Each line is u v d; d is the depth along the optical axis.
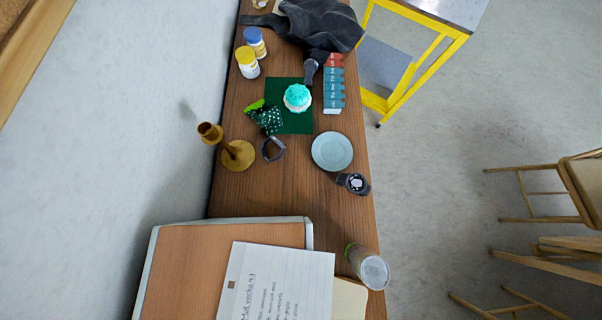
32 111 0.154
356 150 0.475
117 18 0.225
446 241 1.203
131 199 0.244
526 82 1.645
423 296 1.101
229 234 0.245
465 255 1.179
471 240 1.209
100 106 0.206
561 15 1.947
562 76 1.679
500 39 1.808
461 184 1.328
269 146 0.471
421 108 1.526
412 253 1.174
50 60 0.165
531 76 1.669
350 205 0.430
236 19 0.635
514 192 1.320
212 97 0.465
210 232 0.245
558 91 1.623
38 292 0.158
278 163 0.458
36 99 0.156
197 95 0.398
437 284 1.123
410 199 1.283
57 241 0.170
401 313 1.071
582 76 1.686
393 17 1.865
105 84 0.211
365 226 0.416
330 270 0.233
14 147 0.144
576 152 1.436
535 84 1.641
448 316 1.073
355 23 0.604
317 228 0.412
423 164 1.369
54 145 0.168
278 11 0.630
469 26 0.654
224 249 0.239
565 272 0.844
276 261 0.234
